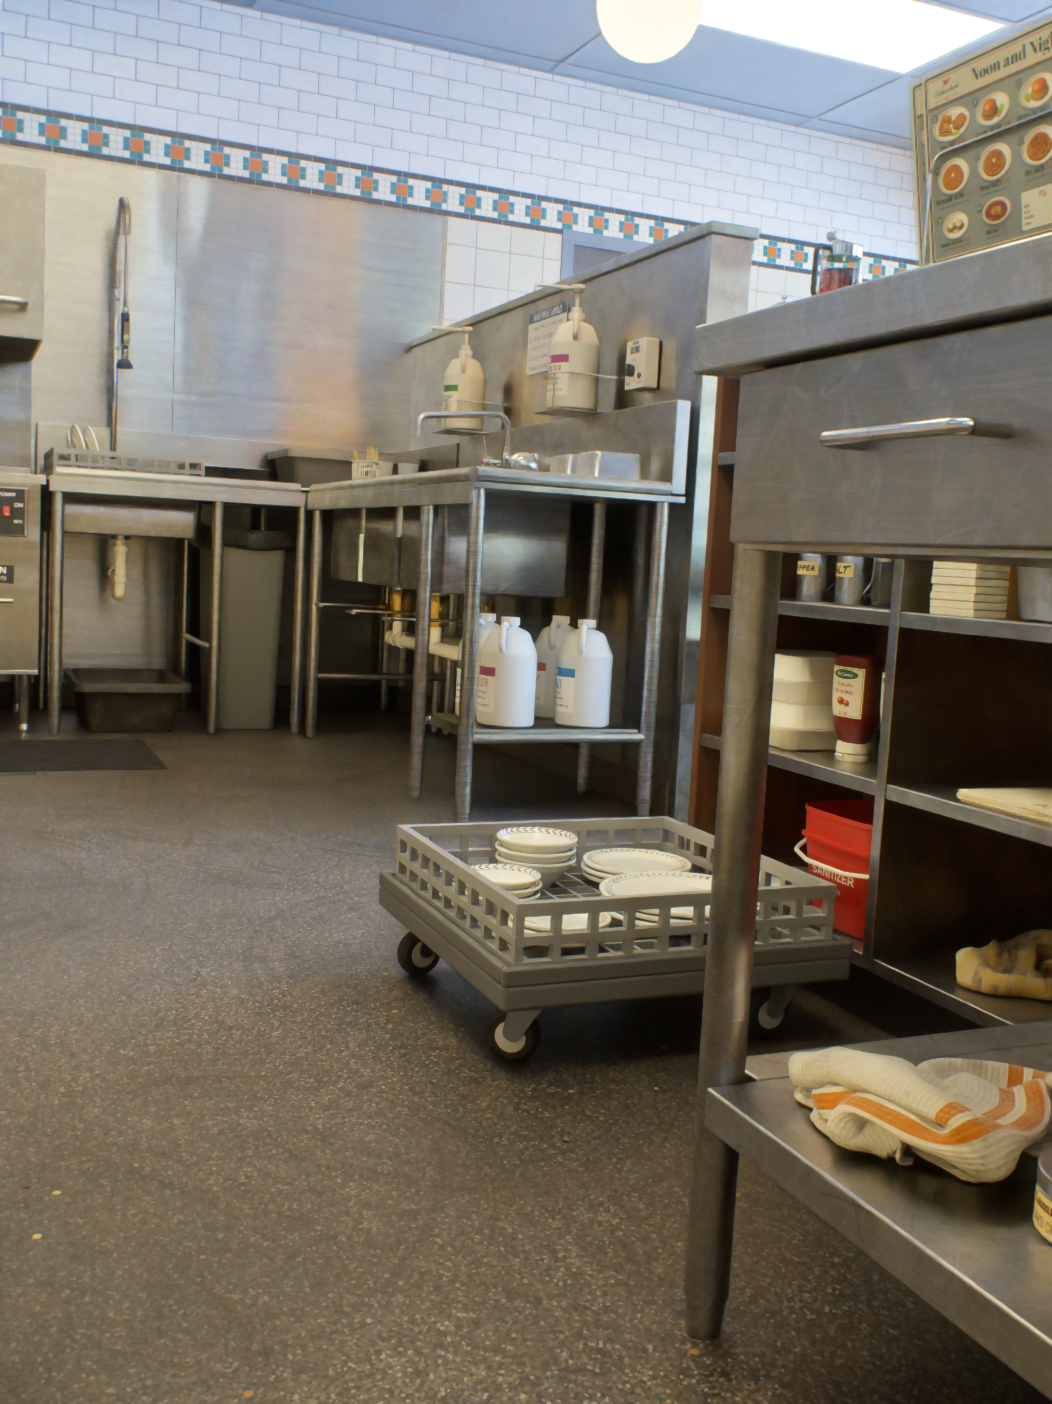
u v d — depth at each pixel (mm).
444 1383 1099
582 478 3340
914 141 1968
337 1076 1724
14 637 4418
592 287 4021
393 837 3172
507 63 5575
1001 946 1906
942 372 859
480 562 3276
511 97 5614
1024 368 794
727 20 5030
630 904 1784
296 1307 1197
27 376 4905
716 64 5473
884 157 6386
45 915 2375
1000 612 1826
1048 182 1743
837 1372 1144
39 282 4322
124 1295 1202
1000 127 1805
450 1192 1428
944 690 1960
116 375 5025
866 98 5773
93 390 5091
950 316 835
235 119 5181
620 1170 1501
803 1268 1311
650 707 3514
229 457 5274
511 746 4557
